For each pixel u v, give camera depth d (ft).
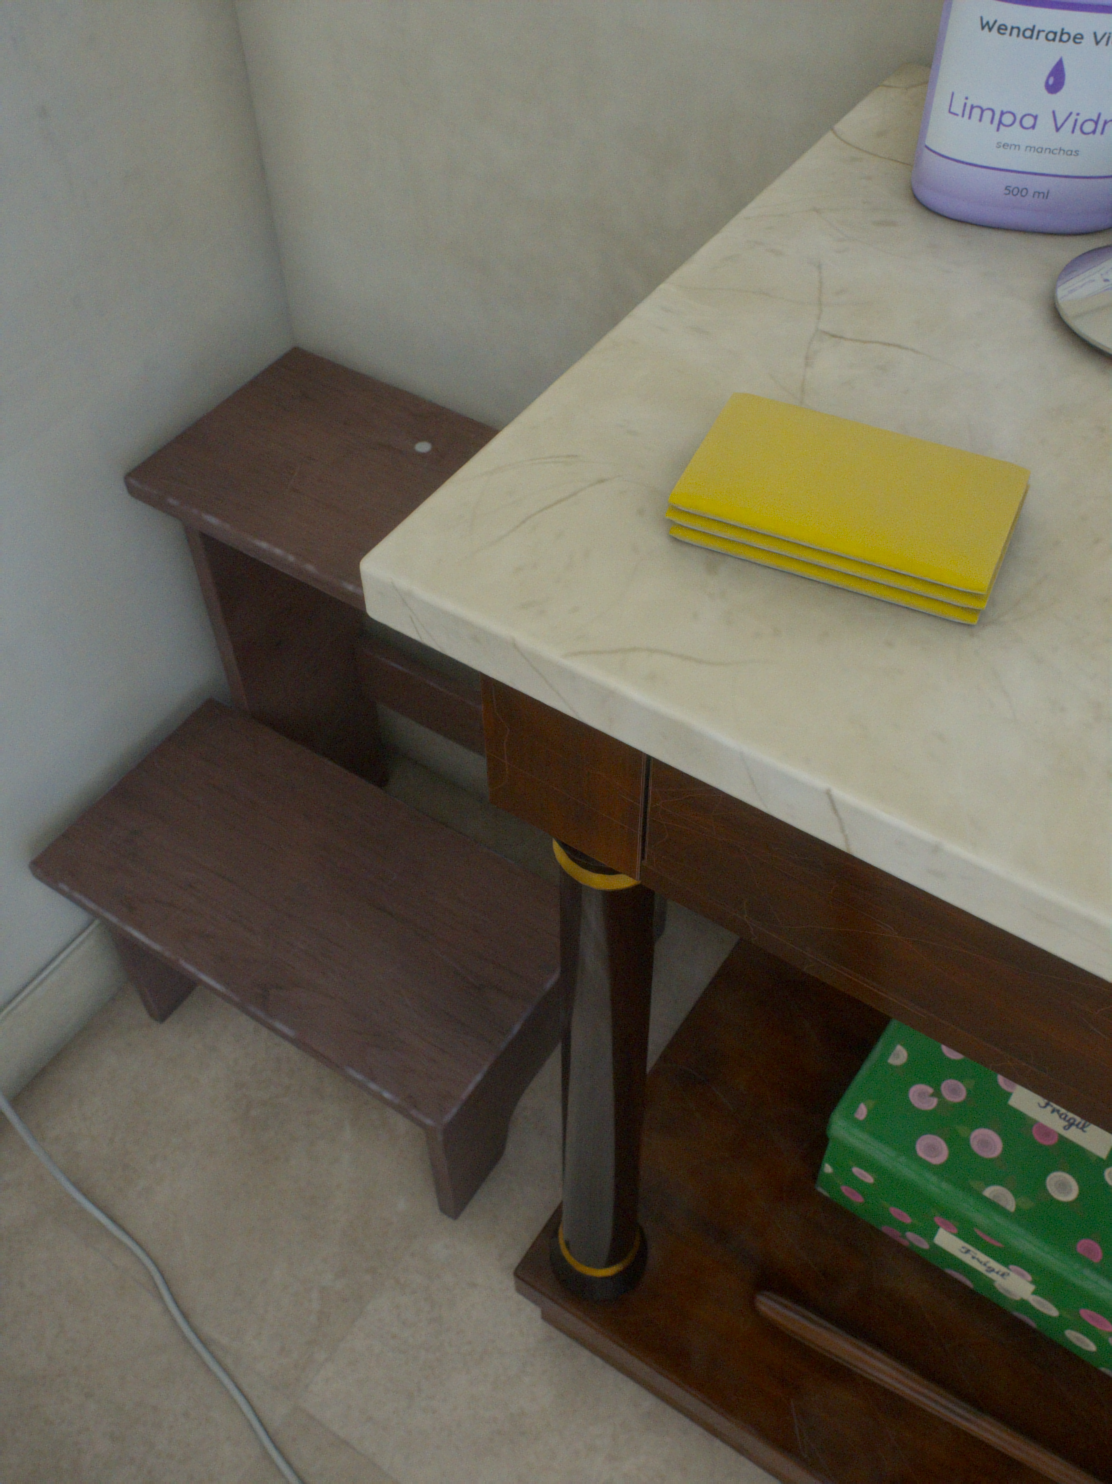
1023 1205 3.056
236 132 3.259
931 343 1.817
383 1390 3.554
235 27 3.124
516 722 1.788
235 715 3.907
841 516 1.502
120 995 4.282
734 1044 3.740
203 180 3.236
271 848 3.617
